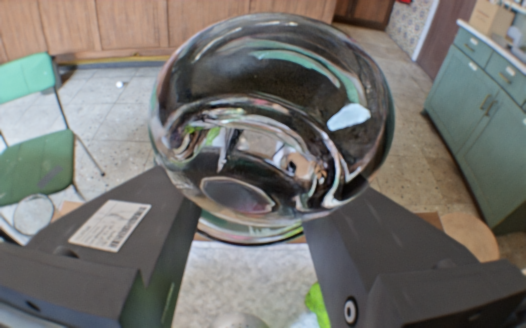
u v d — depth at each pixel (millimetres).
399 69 2678
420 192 1525
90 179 1360
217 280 391
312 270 417
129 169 1441
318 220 92
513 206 1105
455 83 1631
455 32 2131
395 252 63
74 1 1617
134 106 1824
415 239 69
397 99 2222
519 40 1284
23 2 1483
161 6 1779
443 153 1798
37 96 1852
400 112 2085
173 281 67
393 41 3337
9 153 859
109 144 1553
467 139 1533
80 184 1327
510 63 1106
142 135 1632
